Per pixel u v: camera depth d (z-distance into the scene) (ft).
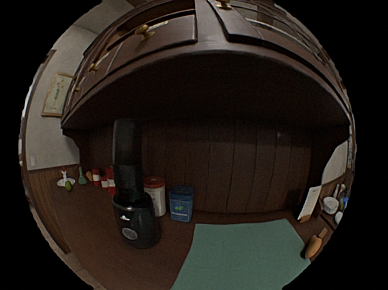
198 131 1.368
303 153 0.918
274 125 1.078
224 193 1.299
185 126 1.412
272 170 1.105
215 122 1.305
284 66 0.195
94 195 1.280
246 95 0.571
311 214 0.477
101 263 0.212
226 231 0.908
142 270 0.346
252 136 1.180
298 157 0.956
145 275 0.298
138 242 0.575
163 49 0.309
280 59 0.182
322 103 0.199
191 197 1.122
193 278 0.328
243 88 0.493
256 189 1.173
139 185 0.698
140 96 0.665
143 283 0.200
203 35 0.296
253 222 0.963
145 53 0.320
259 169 1.163
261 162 1.154
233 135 1.250
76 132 1.775
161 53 0.312
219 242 0.750
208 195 1.359
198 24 0.294
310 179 0.796
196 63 0.341
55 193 0.615
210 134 1.329
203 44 0.265
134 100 0.726
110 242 0.533
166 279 0.301
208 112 1.079
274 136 1.086
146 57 0.333
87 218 0.689
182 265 0.478
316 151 0.722
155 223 0.755
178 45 0.290
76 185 1.314
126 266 0.328
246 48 0.222
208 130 1.333
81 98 0.563
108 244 0.494
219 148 1.304
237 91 0.545
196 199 1.406
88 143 2.240
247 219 1.057
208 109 0.977
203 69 0.381
